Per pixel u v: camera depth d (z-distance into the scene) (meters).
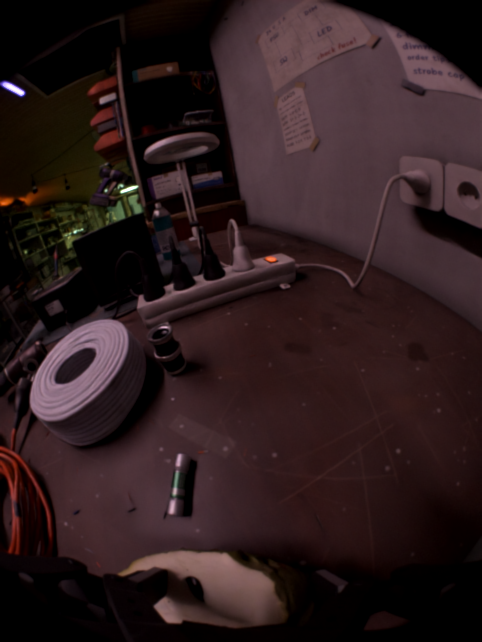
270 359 0.236
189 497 0.127
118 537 0.092
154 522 0.108
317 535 0.090
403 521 0.073
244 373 0.226
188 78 0.492
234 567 0.054
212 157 1.039
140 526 0.104
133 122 0.804
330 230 0.495
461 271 0.201
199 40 0.297
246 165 0.750
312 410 0.176
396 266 0.343
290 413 0.178
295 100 0.320
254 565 0.055
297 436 0.159
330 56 0.128
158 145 0.295
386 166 0.249
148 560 0.062
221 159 0.930
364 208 0.358
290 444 0.155
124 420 0.193
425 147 0.151
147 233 0.390
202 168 1.021
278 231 0.731
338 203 0.423
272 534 0.097
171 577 0.051
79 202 4.829
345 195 0.389
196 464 0.151
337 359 0.218
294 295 0.339
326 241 0.530
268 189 0.689
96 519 0.102
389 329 0.237
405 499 0.087
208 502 0.123
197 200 0.916
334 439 0.149
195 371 0.239
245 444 0.161
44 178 1.629
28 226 2.090
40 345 0.274
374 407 0.162
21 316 1.526
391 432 0.137
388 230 0.326
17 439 0.159
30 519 0.064
